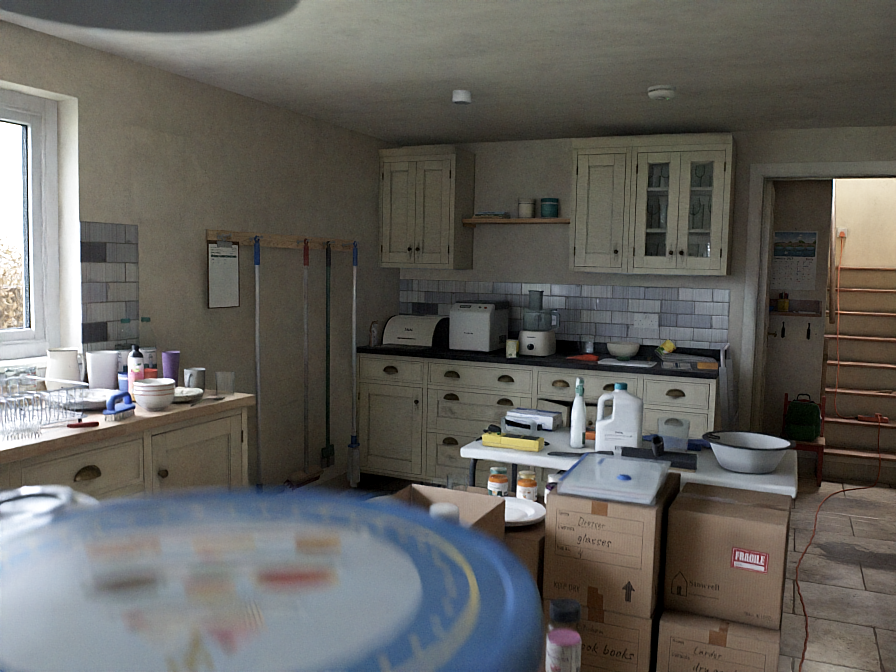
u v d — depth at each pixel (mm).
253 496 410
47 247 2988
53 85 2833
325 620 268
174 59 3150
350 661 240
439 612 276
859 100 3570
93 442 2393
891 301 6379
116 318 3170
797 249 5462
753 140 4436
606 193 4490
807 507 4744
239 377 3924
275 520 372
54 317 3036
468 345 4755
